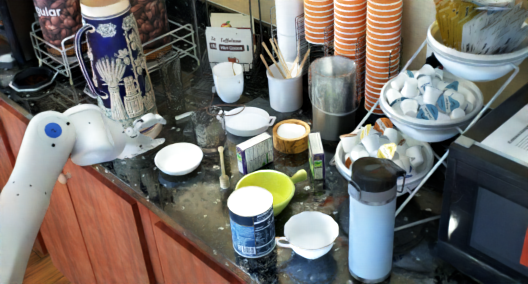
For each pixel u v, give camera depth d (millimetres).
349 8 1552
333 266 1279
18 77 1975
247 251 1307
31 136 1128
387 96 1360
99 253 1968
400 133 1438
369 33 1535
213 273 1416
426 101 1298
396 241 1321
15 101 1891
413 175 1368
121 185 1562
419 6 1528
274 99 1728
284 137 1588
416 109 1301
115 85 1576
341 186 1474
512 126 1125
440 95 1326
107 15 1486
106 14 1484
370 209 1122
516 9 1273
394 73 1562
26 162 1115
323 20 1648
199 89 1868
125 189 1555
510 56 1226
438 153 1545
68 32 1907
